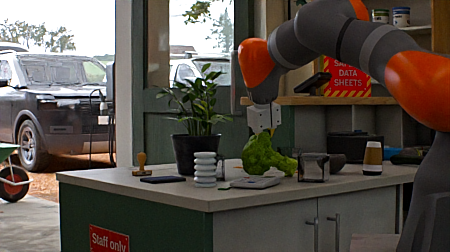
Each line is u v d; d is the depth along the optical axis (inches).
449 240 50.84
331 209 76.18
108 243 77.27
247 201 65.51
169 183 75.85
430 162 54.95
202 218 63.19
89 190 80.76
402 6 168.04
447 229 50.84
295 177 81.07
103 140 357.41
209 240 63.52
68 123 347.15
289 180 78.00
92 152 357.18
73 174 85.51
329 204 75.92
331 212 76.20
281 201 68.61
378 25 60.40
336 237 74.57
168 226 67.68
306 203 73.38
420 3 163.64
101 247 78.66
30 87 372.20
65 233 86.63
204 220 63.08
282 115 100.87
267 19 198.10
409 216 55.81
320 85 112.13
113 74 250.75
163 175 84.32
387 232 83.58
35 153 354.18
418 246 54.24
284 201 68.92
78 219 83.43
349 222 78.42
